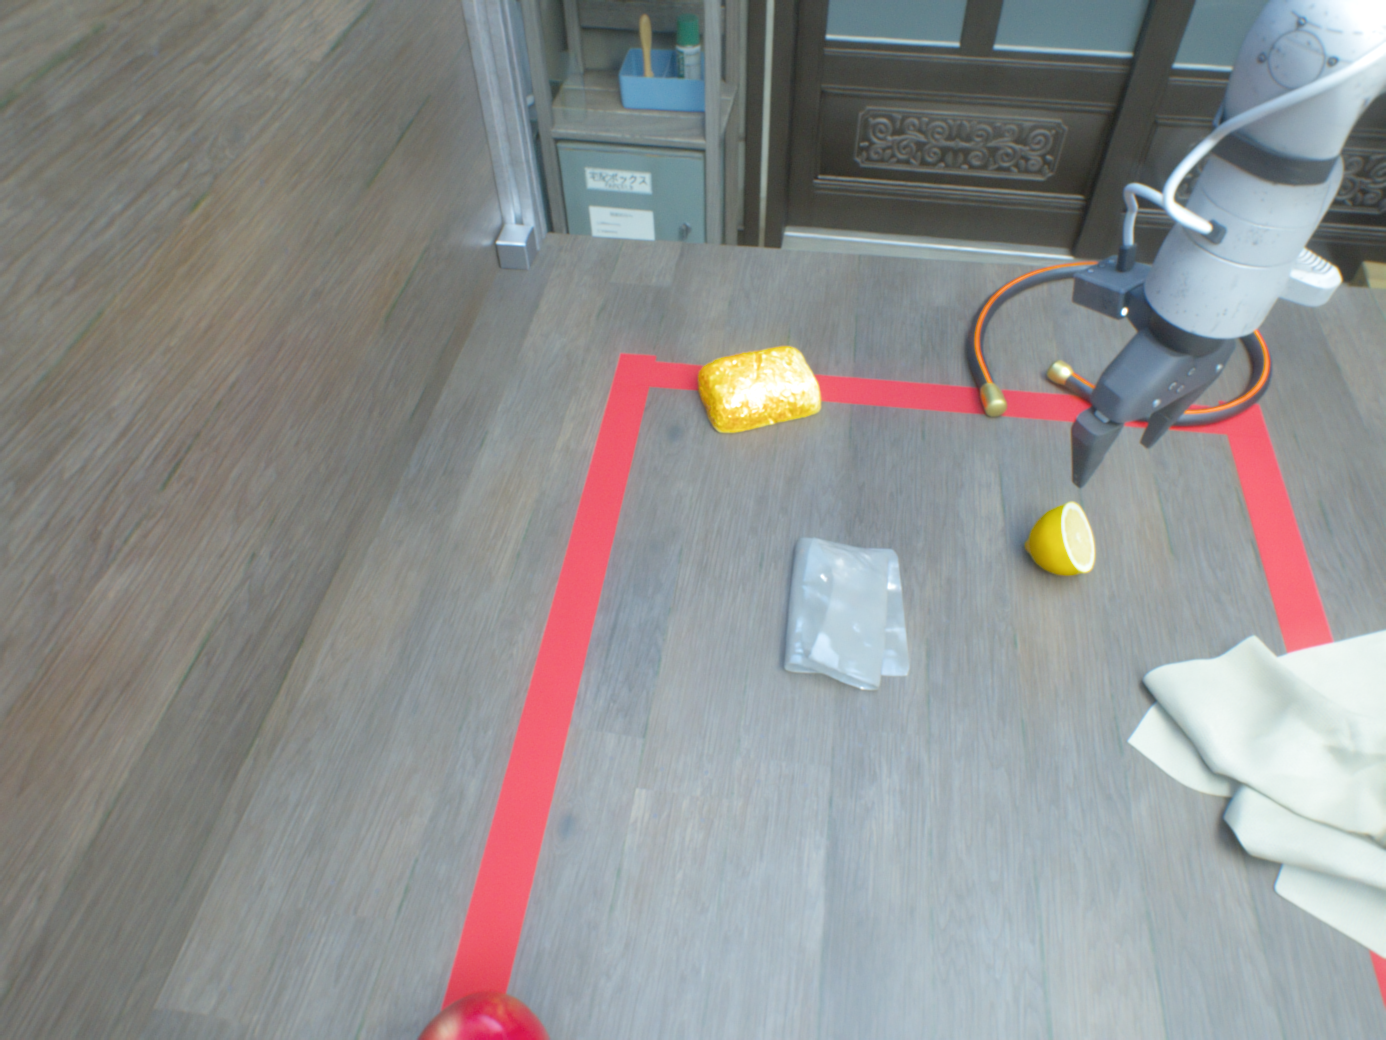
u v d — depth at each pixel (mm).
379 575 852
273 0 651
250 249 651
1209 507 889
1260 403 980
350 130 770
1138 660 783
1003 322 1072
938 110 2406
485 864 680
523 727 751
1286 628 801
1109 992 620
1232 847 681
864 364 1029
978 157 2476
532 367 1034
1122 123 2300
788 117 2369
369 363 840
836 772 723
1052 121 2373
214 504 637
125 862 581
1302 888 660
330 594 808
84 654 531
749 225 2564
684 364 1033
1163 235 2495
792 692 768
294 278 708
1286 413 970
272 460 701
